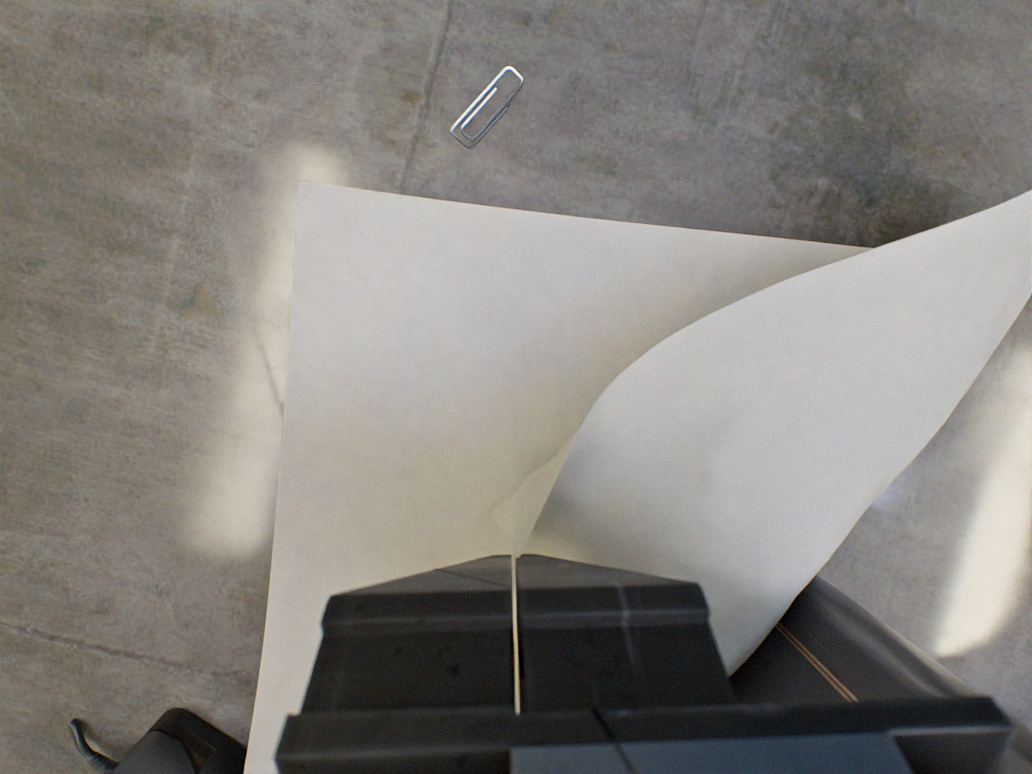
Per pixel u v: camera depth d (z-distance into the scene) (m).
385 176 0.212
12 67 0.206
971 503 0.225
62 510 0.215
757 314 0.153
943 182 0.218
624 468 0.188
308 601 0.219
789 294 0.150
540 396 0.217
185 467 0.216
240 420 0.215
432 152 0.212
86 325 0.211
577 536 0.199
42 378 0.212
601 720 0.071
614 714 0.072
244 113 0.209
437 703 0.077
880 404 0.159
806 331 0.154
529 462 0.217
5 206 0.208
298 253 0.206
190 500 0.216
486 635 0.086
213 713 0.221
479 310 0.214
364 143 0.211
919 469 0.224
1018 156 0.218
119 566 0.217
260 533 0.218
